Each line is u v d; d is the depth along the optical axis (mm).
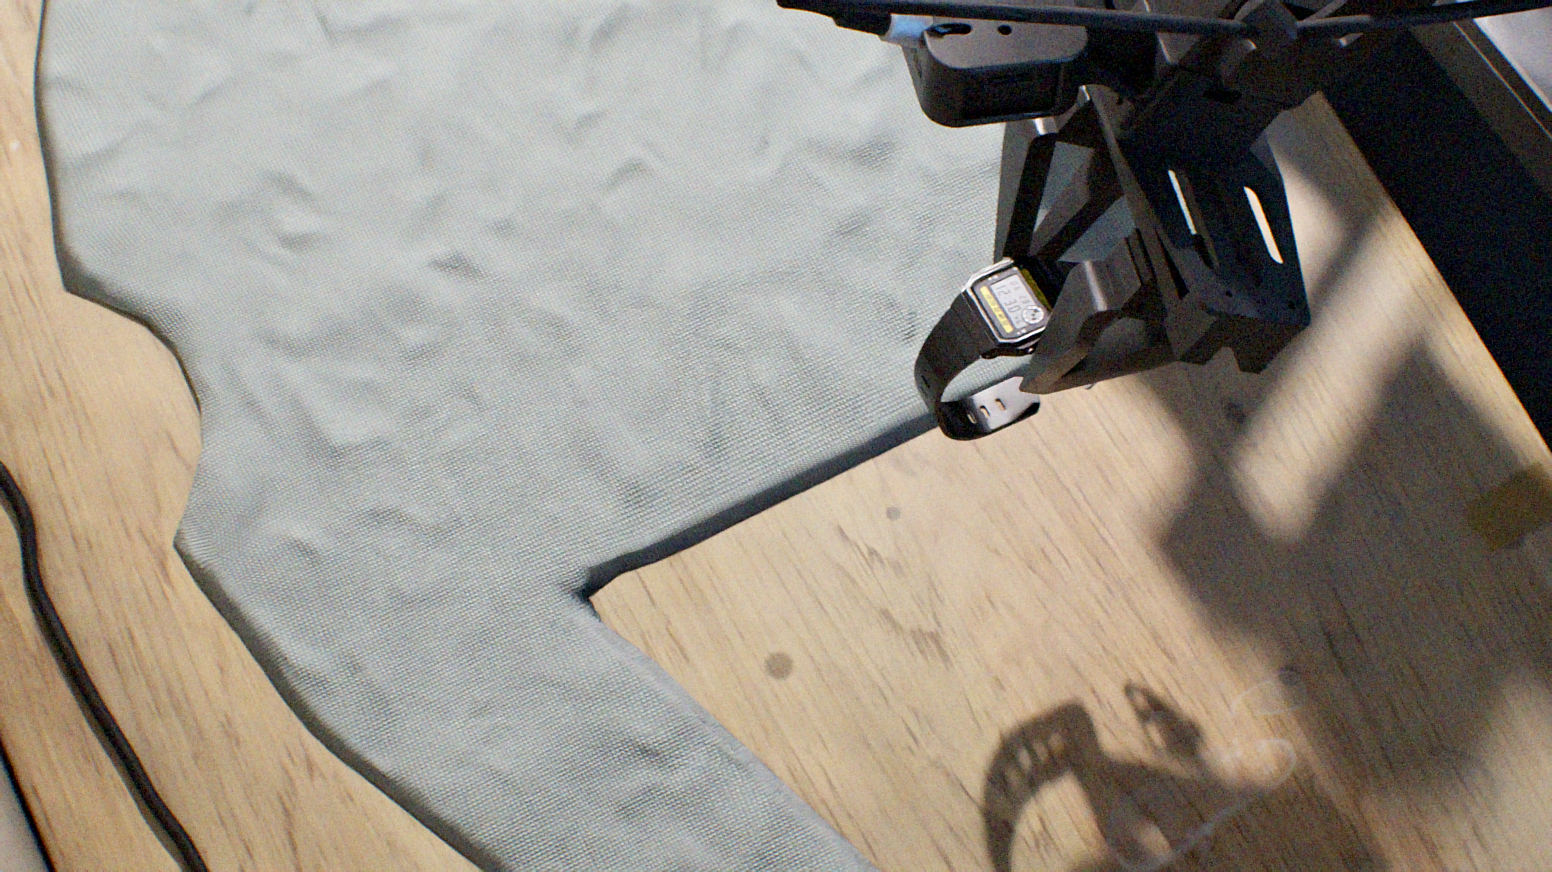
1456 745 927
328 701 928
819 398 970
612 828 913
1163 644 940
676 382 971
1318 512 958
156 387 972
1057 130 818
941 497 959
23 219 996
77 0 1029
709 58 1019
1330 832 916
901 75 1017
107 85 1015
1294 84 733
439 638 936
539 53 1019
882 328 980
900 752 925
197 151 1004
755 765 922
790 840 911
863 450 964
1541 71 1008
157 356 976
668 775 919
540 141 1006
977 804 919
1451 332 984
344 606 940
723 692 933
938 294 985
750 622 942
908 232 994
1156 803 919
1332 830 916
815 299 984
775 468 961
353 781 920
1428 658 938
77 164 1002
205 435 962
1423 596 947
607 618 942
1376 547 953
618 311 981
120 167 1001
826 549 952
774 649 938
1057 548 952
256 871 908
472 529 951
